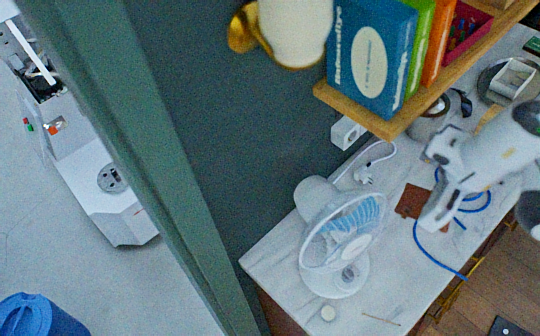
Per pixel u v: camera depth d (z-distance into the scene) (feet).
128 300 7.044
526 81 4.848
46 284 7.348
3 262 7.667
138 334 6.723
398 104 3.120
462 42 3.335
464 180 2.578
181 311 6.855
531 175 2.316
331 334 3.685
